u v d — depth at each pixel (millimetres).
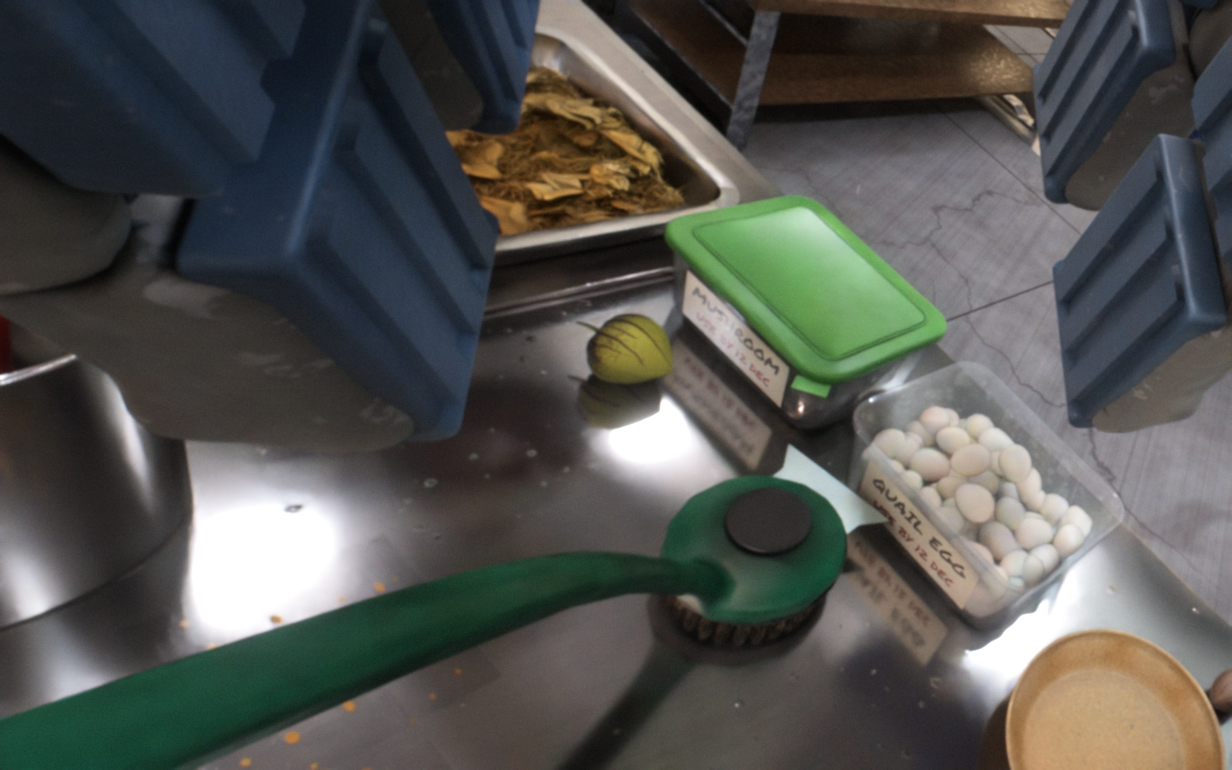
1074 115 91
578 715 405
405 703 380
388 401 56
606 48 778
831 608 504
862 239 2103
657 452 521
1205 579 1846
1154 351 73
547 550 450
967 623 543
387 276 50
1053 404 2015
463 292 62
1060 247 2546
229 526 397
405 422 58
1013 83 2845
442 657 267
